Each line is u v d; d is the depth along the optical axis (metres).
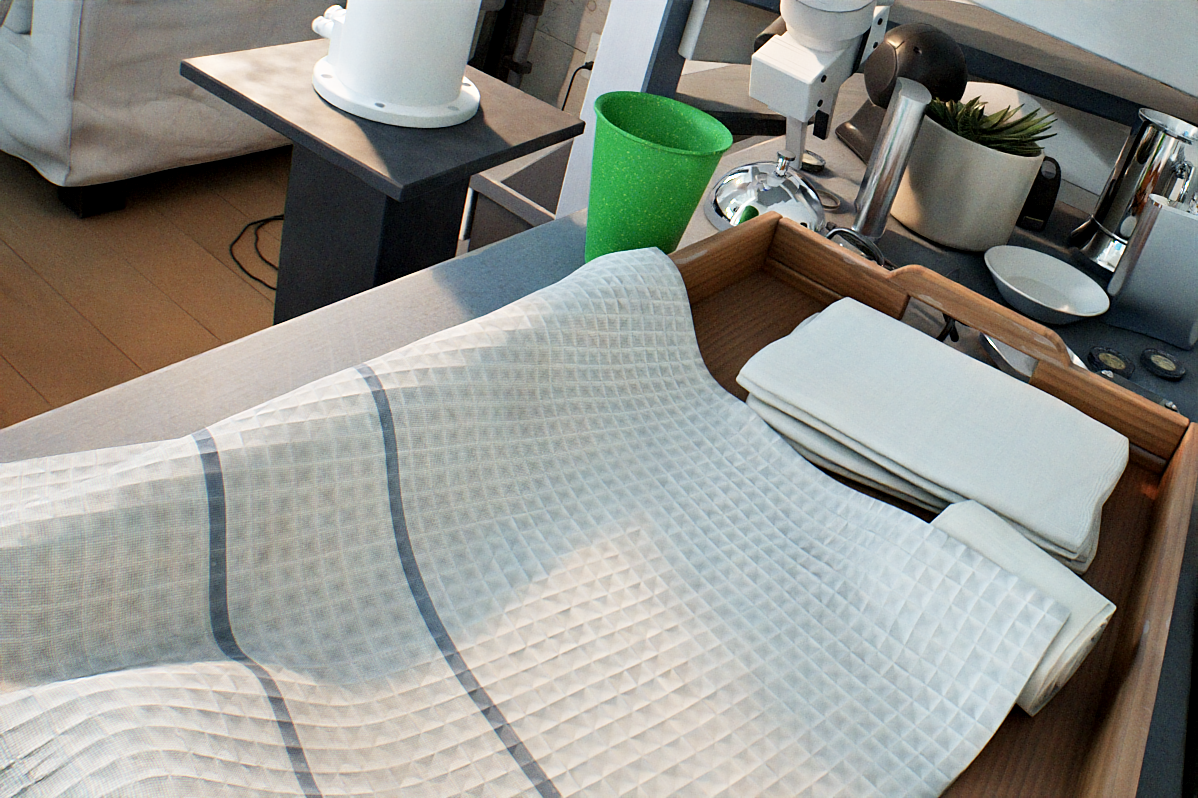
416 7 0.588
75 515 0.210
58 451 0.276
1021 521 0.415
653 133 0.576
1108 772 0.275
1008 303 0.741
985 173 0.781
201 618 0.226
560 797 0.237
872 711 0.311
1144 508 0.506
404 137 0.587
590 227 0.538
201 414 0.322
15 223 1.349
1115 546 0.462
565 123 0.718
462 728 0.245
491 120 0.668
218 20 1.535
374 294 0.442
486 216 1.347
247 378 0.351
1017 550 0.355
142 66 1.428
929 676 0.325
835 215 0.784
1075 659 0.328
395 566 0.283
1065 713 0.341
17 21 1.346
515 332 0.379
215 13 1.521
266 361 0.365
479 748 0.241
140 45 1.408
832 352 0.495
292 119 0.546
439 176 0.562
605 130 0.510
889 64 0.914
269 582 0.248
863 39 0.766
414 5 0.586
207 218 1.607
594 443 0.389
